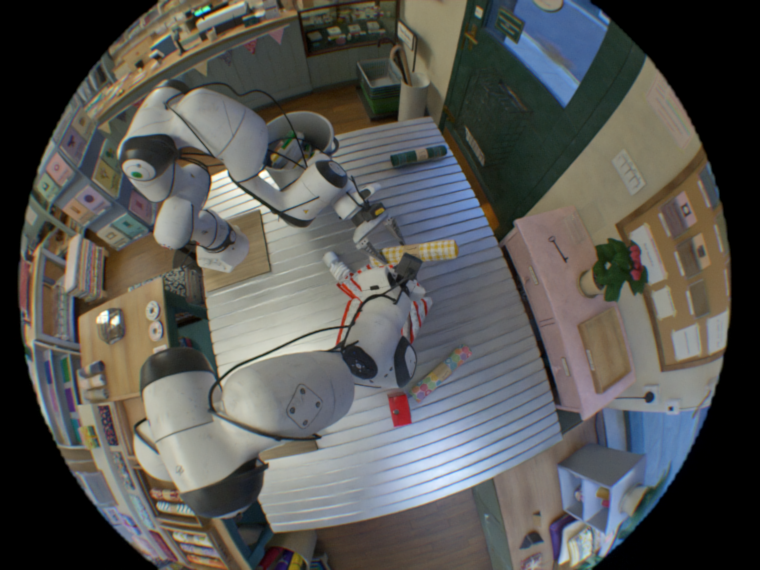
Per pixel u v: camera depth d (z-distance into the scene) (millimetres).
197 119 353
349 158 1105
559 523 857
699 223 404
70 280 1367
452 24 1213
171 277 1385
